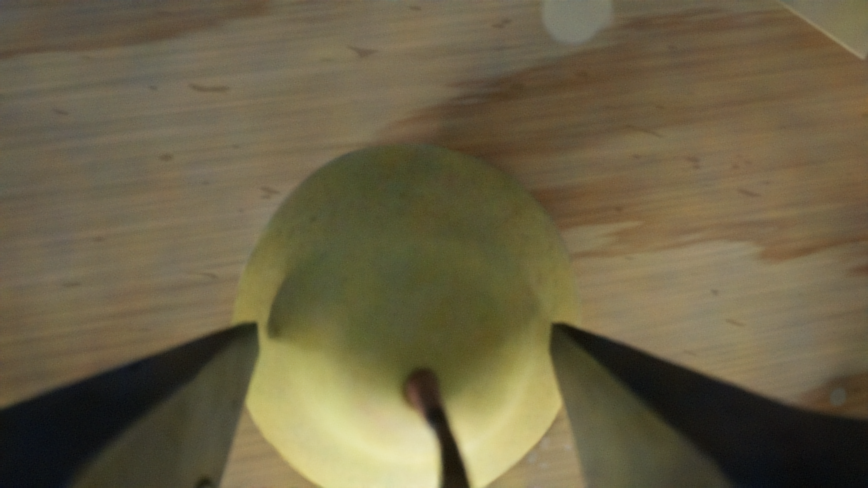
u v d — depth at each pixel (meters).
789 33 0.175
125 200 0.151
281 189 0.156
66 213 0.150
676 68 0.170
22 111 0.149
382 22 0.160
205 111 0.154
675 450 0.055
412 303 0.086
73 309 0.149
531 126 0.165
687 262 0.170
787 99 0.175
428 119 0.161
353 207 0.103
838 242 0.176
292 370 0.098
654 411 0.060
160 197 0.153
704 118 0.171
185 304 0.153
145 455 0.057
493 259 0.098
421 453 0.087
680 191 0.170
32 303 0.148
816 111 0.176
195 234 0.153
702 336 0.170
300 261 0.101
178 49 0.154
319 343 0.092
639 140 0.169
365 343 0.084
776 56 0.174
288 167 0.157
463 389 0.085
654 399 0.063
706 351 0.170
